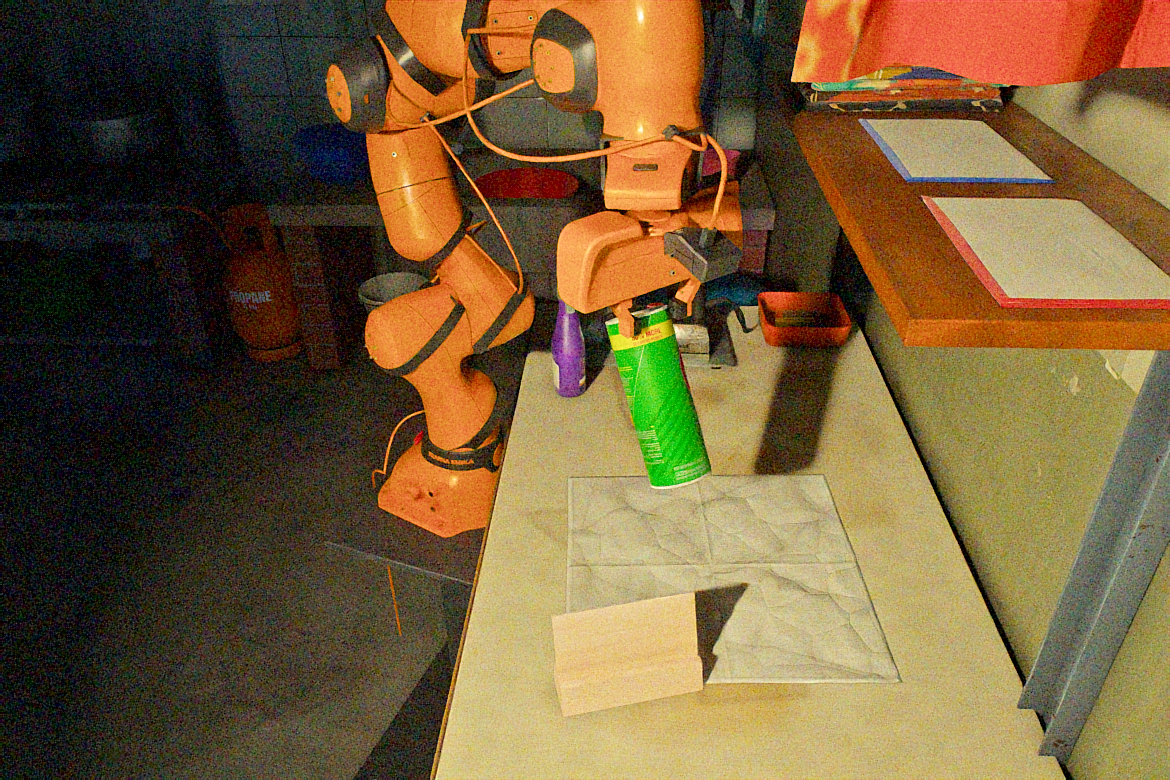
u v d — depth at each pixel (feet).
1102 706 2.594
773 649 3.148
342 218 8.833
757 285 7.116
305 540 7.555
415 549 4.379
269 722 5.993
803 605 3.327
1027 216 2.246
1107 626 2.459
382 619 6.776
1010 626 3.220
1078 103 2.800
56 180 10.118
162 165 10.548
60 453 8.681
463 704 2.965
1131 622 2.454
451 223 3.897
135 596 7.014
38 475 8.380
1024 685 2.879
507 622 3.275
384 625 6.724
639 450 4.187
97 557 7.404
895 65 3.078
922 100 3.153
